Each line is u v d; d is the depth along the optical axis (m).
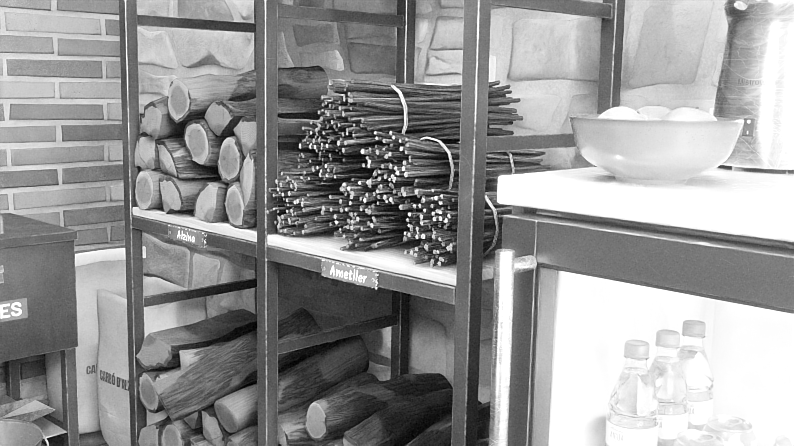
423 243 1.469
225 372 1.904
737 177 1.149
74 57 2.720
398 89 1.590
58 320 2.310
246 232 1.773
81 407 2.617
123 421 2.412
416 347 2.060
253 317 2.354
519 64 1.790
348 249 1.573
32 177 2.667
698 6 1.519
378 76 2.082
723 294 0.899
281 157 1.767
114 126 2.833
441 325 2.011
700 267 0.914
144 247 2.768
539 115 1.770
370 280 1.523
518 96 1.803
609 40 1.587
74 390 2.370
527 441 1.091
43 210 2.708
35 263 2.250
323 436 1.706
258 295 1.758
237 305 2.544
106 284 2.701
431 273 1.436
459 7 1.892
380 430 1.693
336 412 1.720
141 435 2.131
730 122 0.999
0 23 2.555
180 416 1.879
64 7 2.674
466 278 1.380
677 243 0.929
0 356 2.215
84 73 2.743
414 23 1.940
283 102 1.916
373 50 2.071
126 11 2.010
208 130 1.861
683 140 0.986
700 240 0.931
